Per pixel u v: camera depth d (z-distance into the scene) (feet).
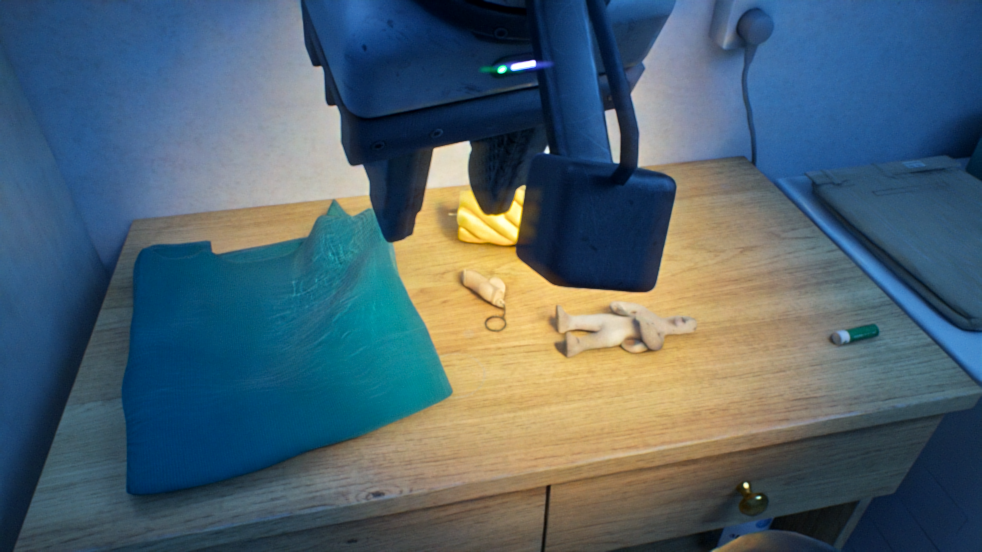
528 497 2.144
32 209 2.535
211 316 2.369
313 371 2.139
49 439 2.444
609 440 2.080
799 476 2.423
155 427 1.906
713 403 2.197
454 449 2.051
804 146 3.546
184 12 2.542
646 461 2.085
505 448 2.055
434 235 2.918
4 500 2.125
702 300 2.595
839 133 3.541
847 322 2.502
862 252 3.005
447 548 2.231
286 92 2.807
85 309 2.873
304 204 3.103
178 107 2.754
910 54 3.330
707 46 3.075
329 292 2.489
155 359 2.071
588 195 0.406
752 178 3.305
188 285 2.505
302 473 1.982
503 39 0.551
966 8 3.234
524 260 0.461
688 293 2.626
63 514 1.875
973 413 2.472
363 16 0.522
